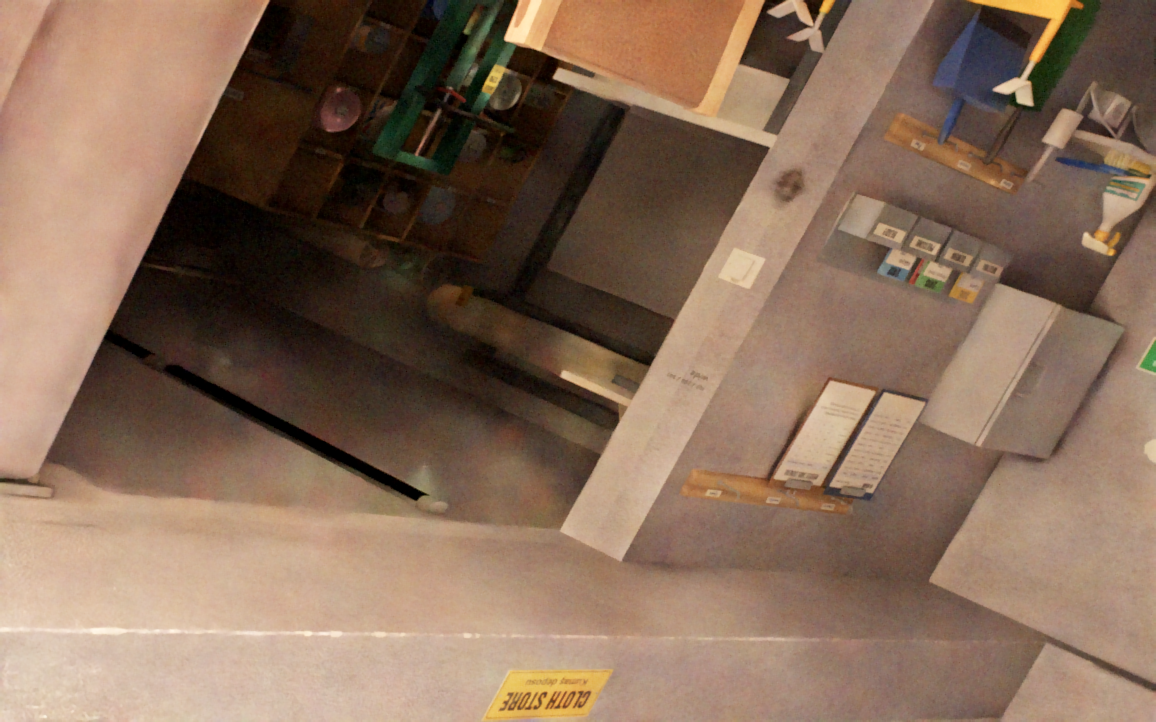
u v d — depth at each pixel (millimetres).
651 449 4227
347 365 7650
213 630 2781
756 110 4348
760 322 4150
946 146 4292
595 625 3574
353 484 5484
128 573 2915
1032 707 5024
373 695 3114
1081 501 5148
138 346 6278
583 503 4306
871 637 4323
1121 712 4889
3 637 2500
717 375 4162
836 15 4193
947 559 5338
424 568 3566
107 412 5335
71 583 2774
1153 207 5172
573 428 7666
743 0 2796
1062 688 4987
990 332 4778
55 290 2963
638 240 4399
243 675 2867
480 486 6091
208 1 2910
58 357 3007
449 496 5772
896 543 5111
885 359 4599
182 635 2733
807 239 4121
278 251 8779
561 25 2548
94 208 2942
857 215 4150
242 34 3007
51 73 2879
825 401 4394
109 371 5915
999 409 4731
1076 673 4973
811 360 4369
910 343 4645
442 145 6261
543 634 3384
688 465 4226
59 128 2895
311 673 2977
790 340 4268
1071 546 5142
